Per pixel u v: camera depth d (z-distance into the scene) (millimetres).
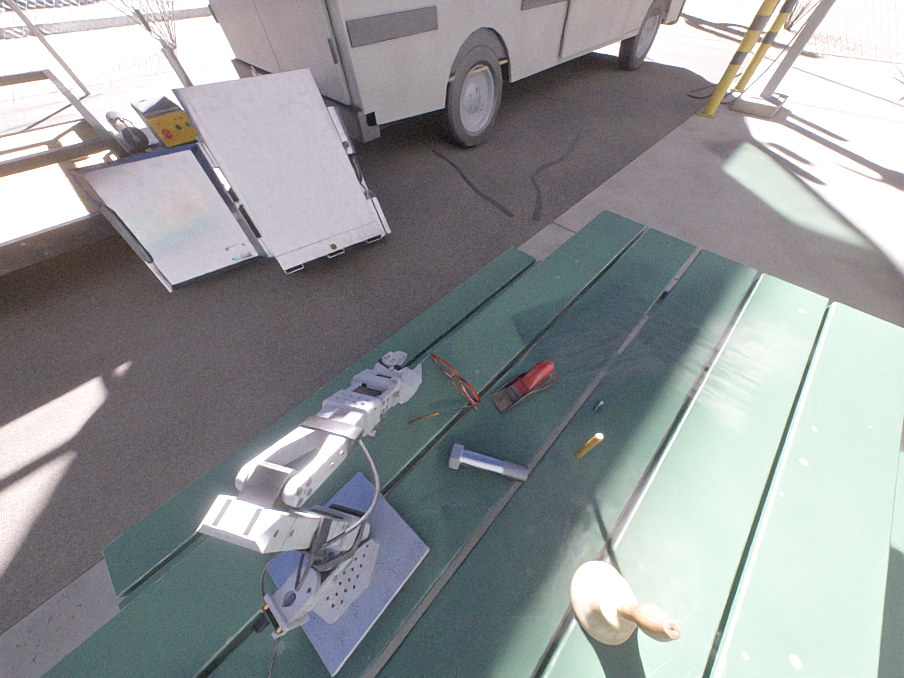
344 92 1872
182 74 2020
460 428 515
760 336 626
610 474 471
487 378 572
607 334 631
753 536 433
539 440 502
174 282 1573
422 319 1037
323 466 244
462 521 435
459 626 371
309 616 365
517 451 492
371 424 319
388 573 388
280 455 254
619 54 4024
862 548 416
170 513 700
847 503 447
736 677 346
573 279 730
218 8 2298
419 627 370
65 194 1584
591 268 753
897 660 558
